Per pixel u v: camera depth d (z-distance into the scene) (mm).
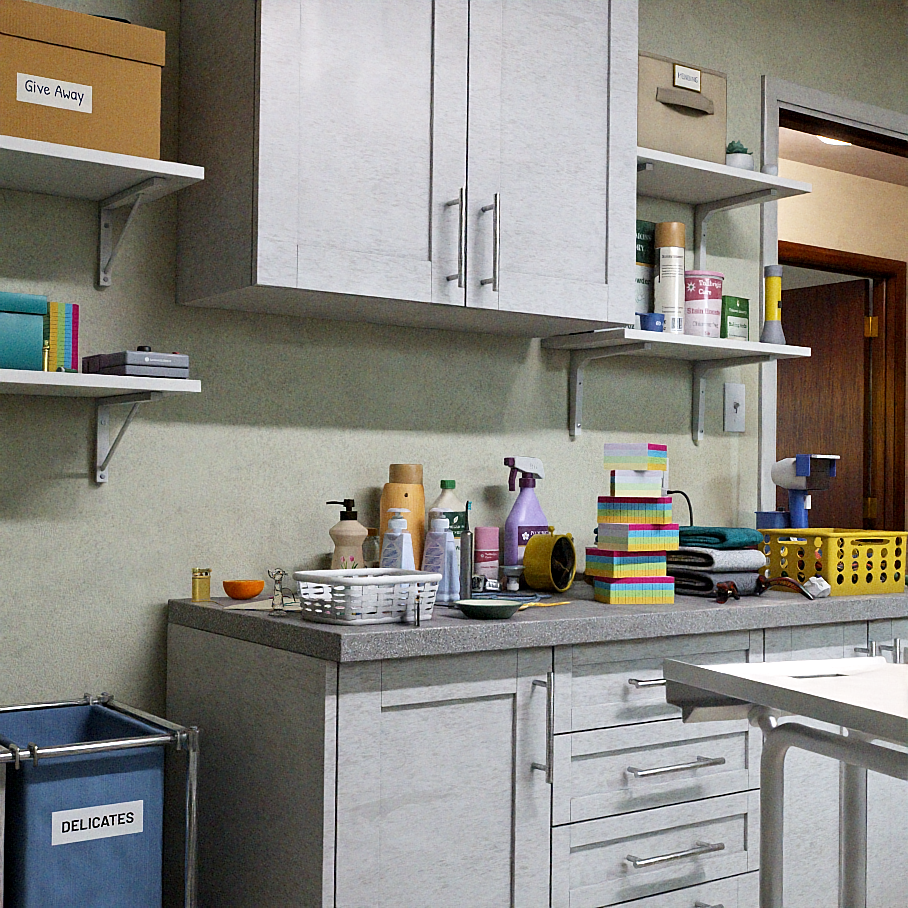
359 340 2509
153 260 2268
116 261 2230
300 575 1944
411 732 1912
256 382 2381
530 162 2364
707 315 2787
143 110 1991
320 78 2114
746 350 2764
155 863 1880
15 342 1879
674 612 2156
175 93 2294
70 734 2104
